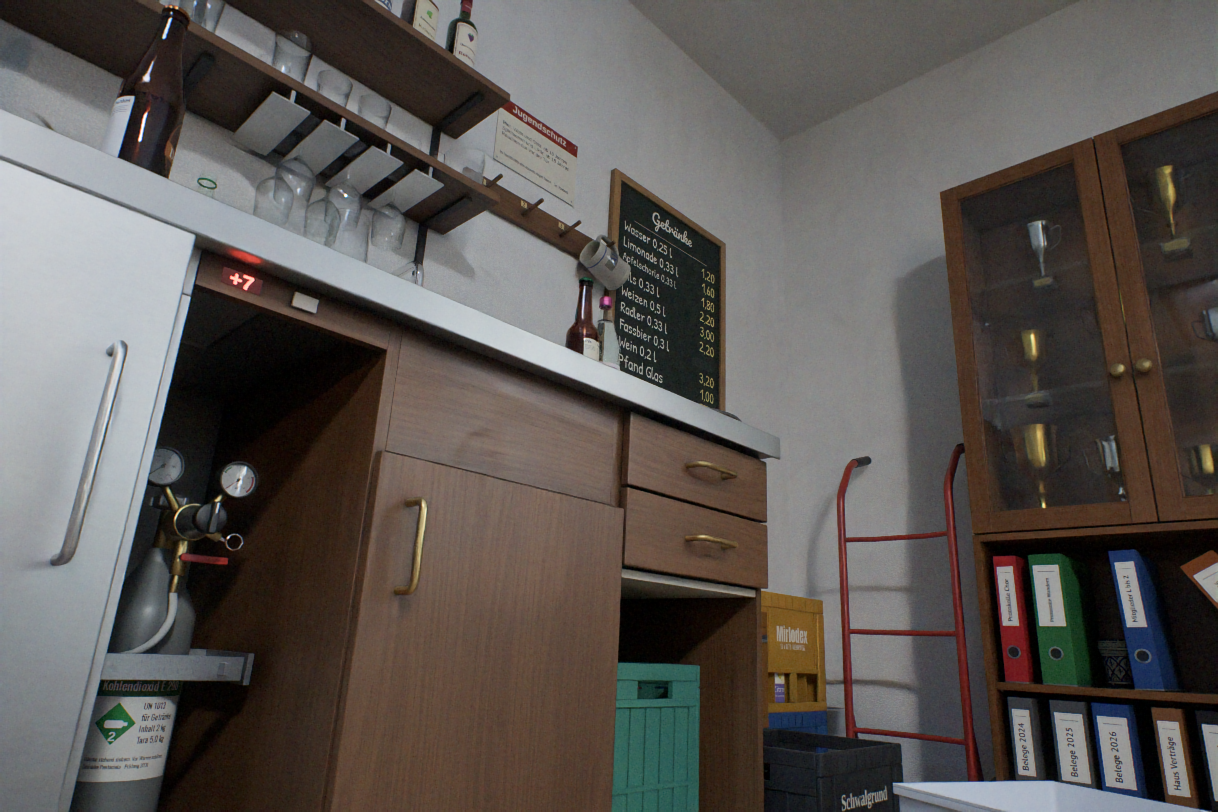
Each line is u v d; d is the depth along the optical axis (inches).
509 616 41.45
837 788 57.80
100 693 36.61
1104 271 78.44
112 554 27.74
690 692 57.90
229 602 45.79
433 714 37.09
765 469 63.19
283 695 38.09
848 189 119.32
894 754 65.87
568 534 45.71
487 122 80.91
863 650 99.29
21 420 26.48
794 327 119.84
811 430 113.01
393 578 36.82
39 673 25.62
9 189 27.42
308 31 64.17
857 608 101.27
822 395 113.21
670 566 52.09
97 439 26.64
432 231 72.99
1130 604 70.27
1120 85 94.75
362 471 38.26
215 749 41.98
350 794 33.47
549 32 91.09
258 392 51.37
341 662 35.03
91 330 28.51
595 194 92.02
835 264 117.47
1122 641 75.75
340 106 57.57
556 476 46.90
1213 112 75.34
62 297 28.02
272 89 55.16
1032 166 86.45
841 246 117.54
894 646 96.66
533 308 81.01
